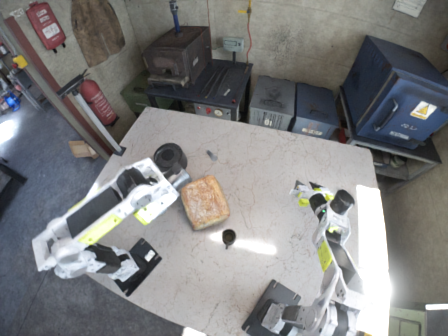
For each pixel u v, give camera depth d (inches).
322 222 17.49
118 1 49.03
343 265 11.19
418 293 27.48
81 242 9.88
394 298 34.01
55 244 10.47
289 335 12.60
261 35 50.57
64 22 34.96
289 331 12.73
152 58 43.05
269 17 45.42
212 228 26.58
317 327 8.06
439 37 29.31
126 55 61.55
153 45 43.16
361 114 37.66
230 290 20.91
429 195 35.52
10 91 101.39
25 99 116.25
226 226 26.71
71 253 9.10
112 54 54.14
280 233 25.56
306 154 34.28
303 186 22.98
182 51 39.49
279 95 51.35
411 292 29.64
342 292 8.27
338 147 34.93
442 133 34.58
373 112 32.56
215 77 53.48
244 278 21.85
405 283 32.90
